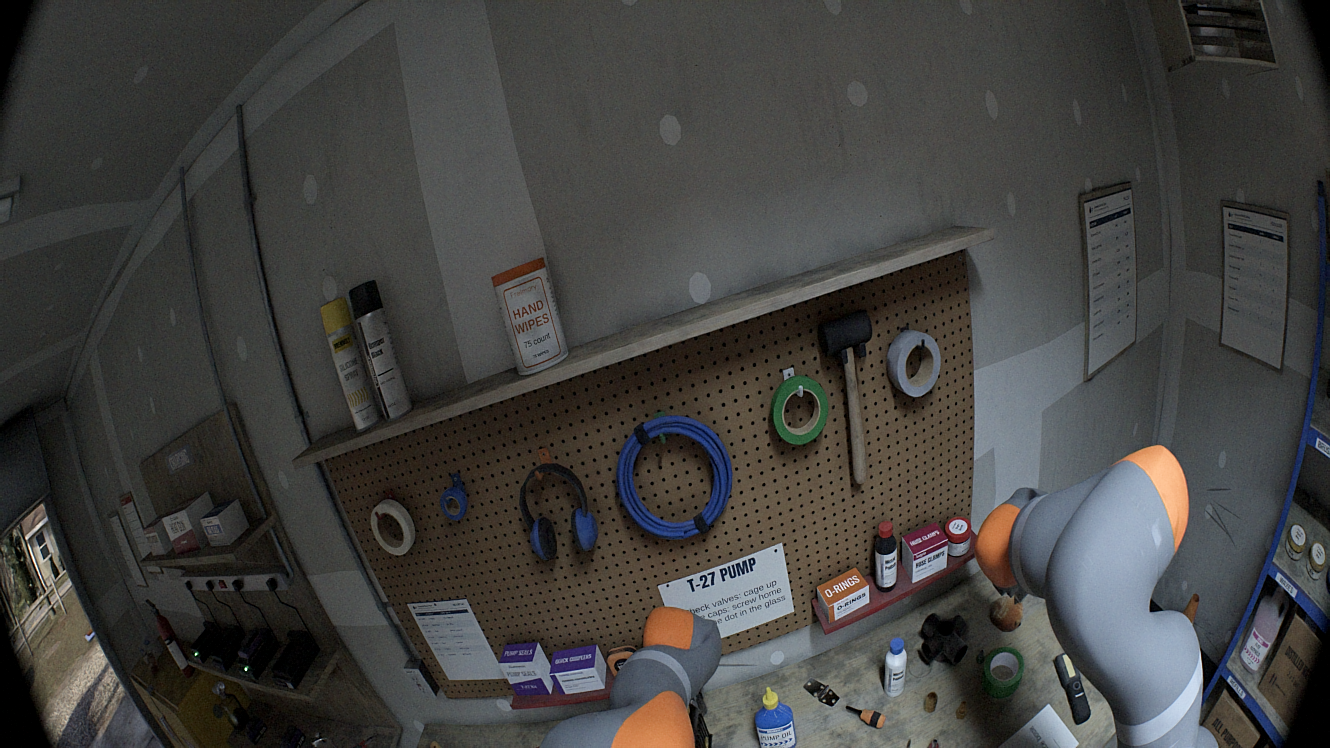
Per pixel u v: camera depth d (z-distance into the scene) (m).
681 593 0.969
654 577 0.957
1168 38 0.428
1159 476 0.234
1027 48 0.765
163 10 0.252
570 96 0.771
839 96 0.792
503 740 1.026
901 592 0.900
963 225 0.855
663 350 0.853
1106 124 0.805
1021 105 0.798
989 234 0.728
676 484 0.911
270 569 0.916
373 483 0.882
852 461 0.925
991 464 0.987
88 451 0.825
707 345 0.856
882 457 0.928
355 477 0.878
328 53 0.700
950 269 0.849
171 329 0.783
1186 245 0.800
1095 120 0.803
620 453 0.842
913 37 0.766
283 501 0.911
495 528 0.915
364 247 0.800
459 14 0.717
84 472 0.847
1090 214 0.846
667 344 0.741
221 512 0.753
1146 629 0.199
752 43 0.765
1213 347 0.711
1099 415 0.998
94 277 0.552
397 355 0.851
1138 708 0.177
